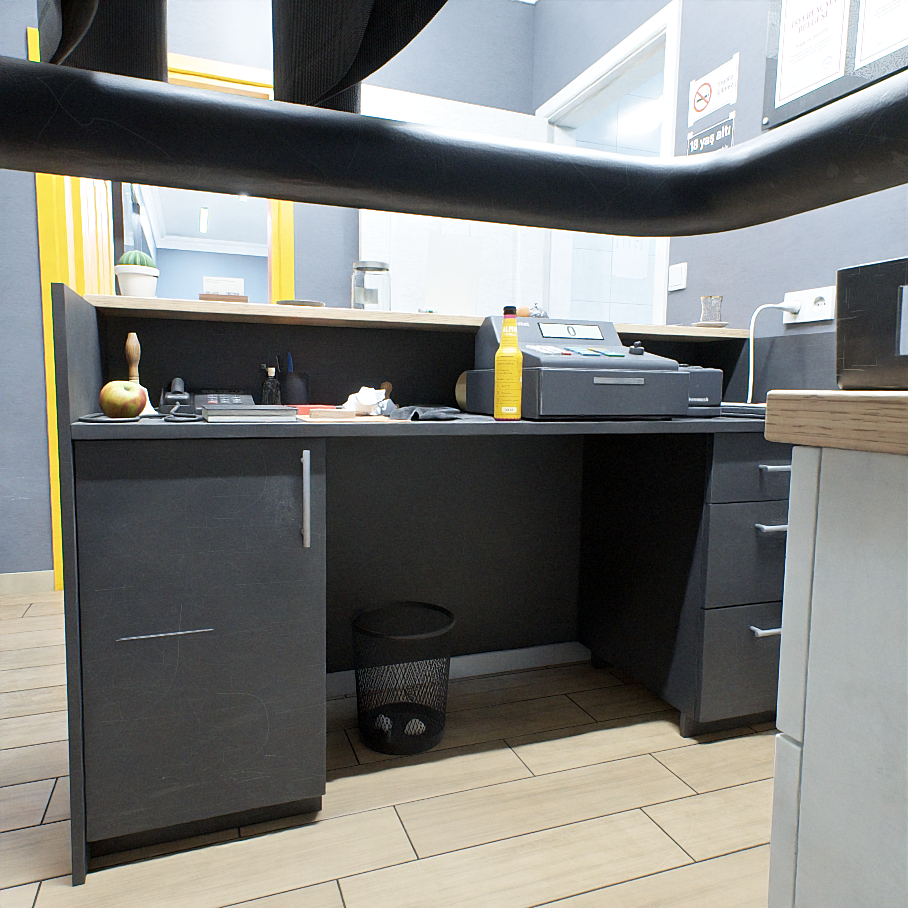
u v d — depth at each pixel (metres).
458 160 0.194
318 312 1.550
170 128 0.168
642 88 3.458
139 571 1.151
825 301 1.766
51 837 1.273
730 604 1.601
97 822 1.168
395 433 1.266
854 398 0.328
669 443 1.680
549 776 1.485
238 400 1.525
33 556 2.723
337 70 0.257
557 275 3.219
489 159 0.197
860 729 0.334
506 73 3.205
